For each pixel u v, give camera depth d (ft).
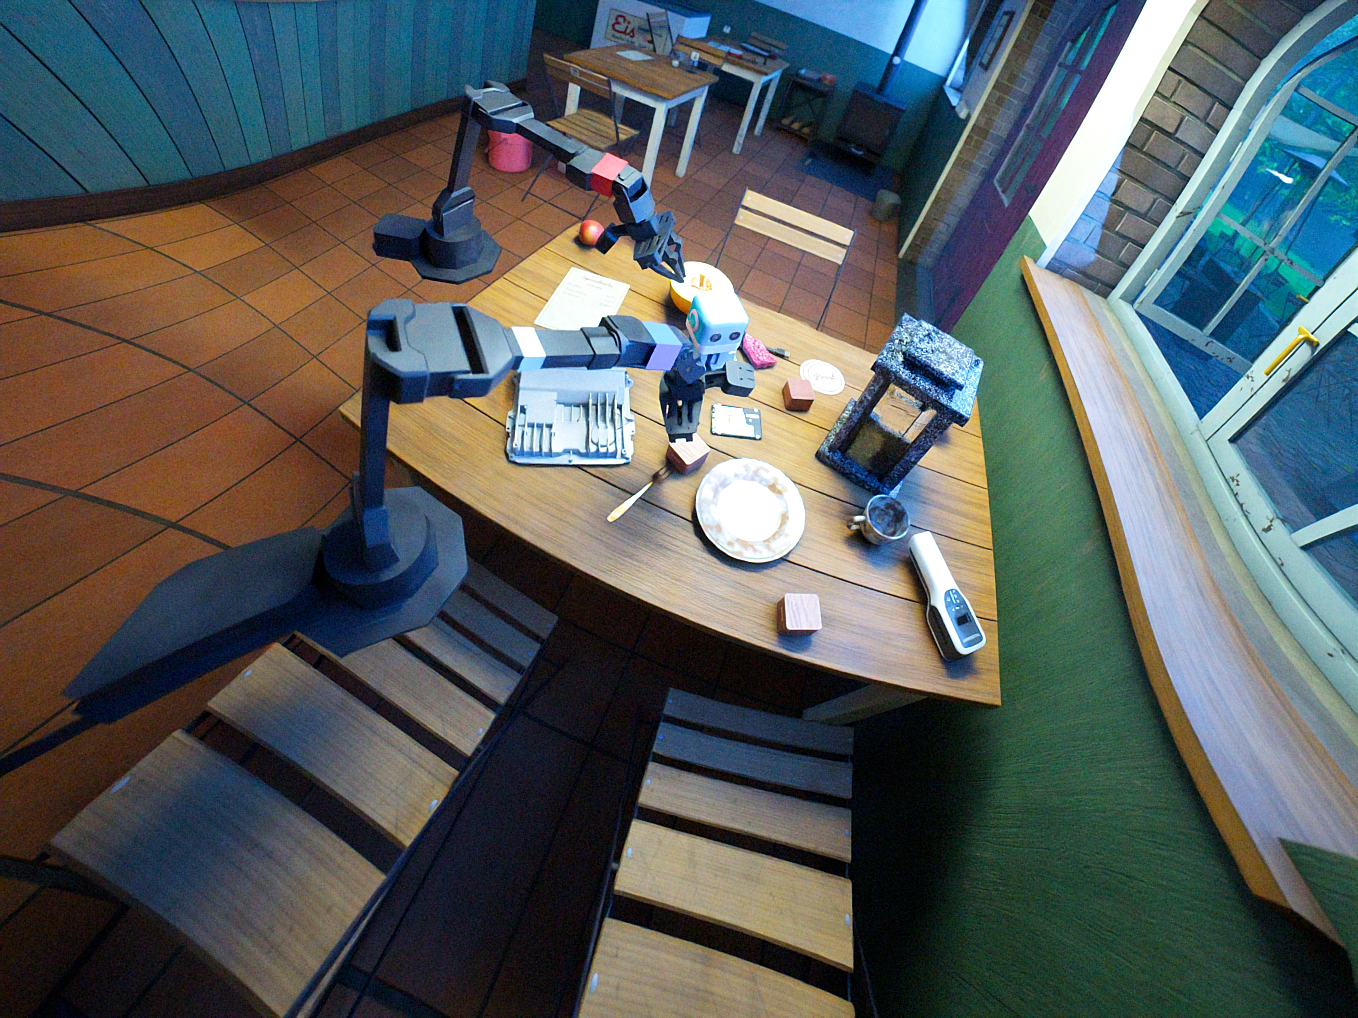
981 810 1.782
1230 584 1.745
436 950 1.971
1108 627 1.737
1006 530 2.968
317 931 1.379
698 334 3.016
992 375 4.304
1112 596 1.825
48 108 3.898
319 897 1.408
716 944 2.160
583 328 1.732
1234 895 1.111
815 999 1.529
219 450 3.090
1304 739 1.289
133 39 4.085
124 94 4.163
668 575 2.049
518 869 2.133
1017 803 1.651
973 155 9.883
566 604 3.420
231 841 1.442
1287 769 1.201
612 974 1.439
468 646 1.984
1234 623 1.560
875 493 2.836
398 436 2.031
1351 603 1.576
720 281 3.737
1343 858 1.000
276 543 1.331
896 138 16.275
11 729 2.164
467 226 3.192
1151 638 1.436
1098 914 1.324
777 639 1.935
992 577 2.536
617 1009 1.411
